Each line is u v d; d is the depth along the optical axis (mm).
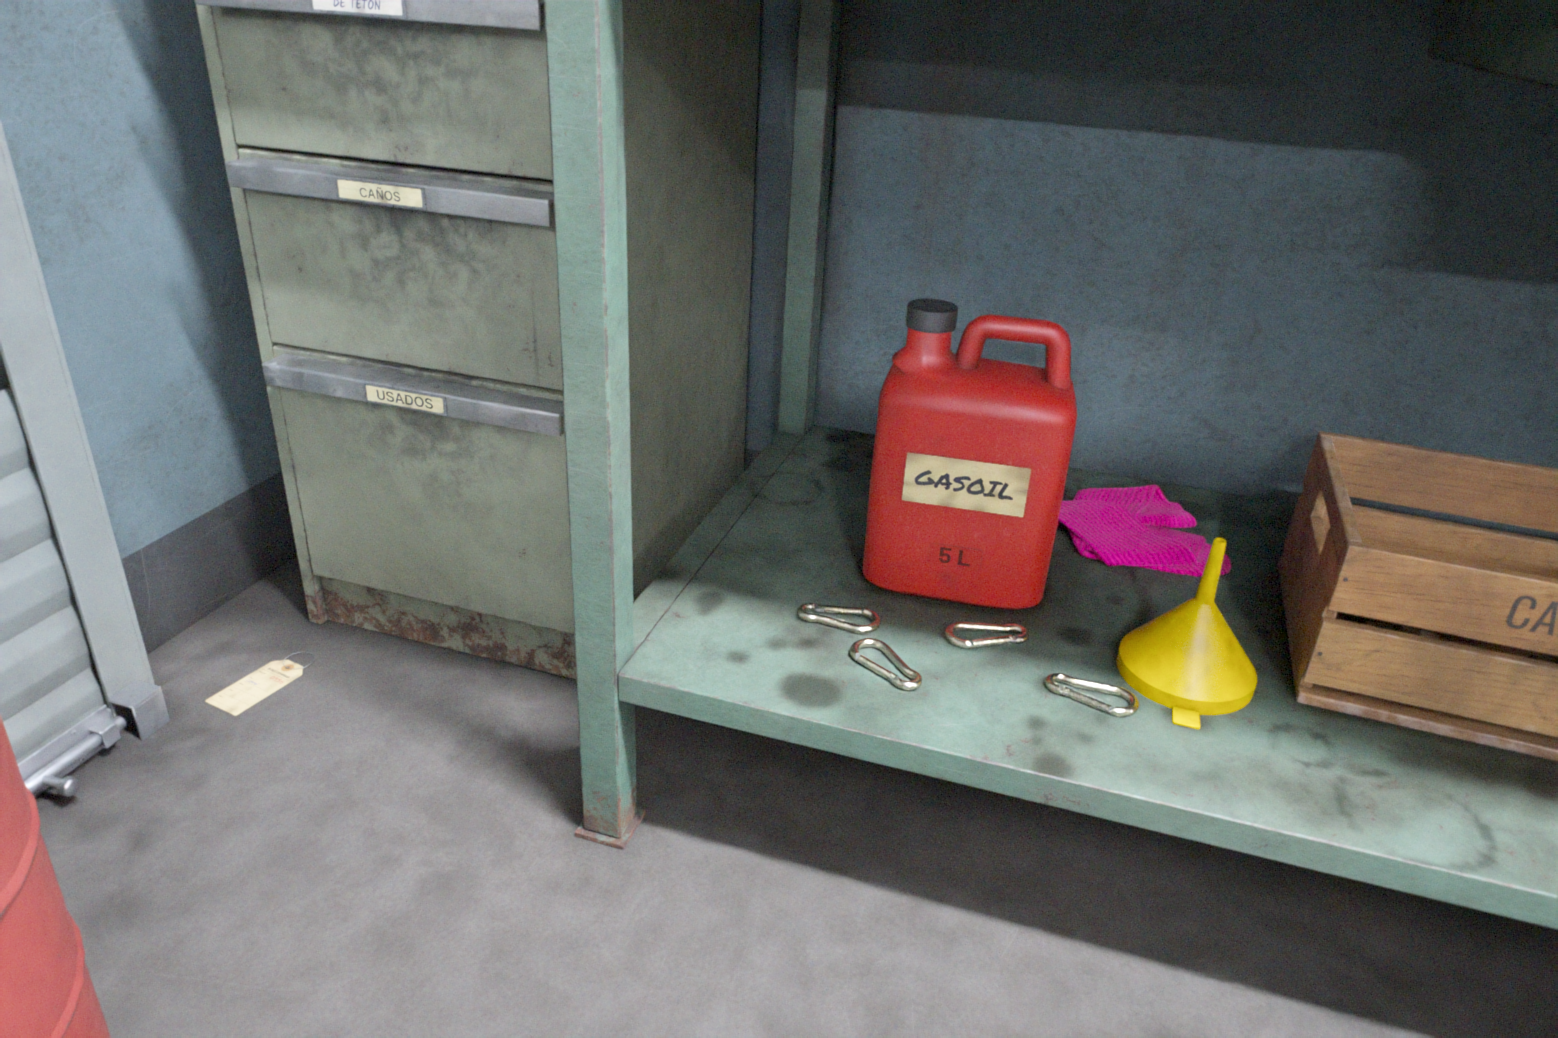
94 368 1117
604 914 947
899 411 986
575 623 919
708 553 1133
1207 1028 873
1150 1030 869
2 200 908
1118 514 1207
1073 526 1182
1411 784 852
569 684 1243
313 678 1229
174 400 1224
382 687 1221
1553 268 1153
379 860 990
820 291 1372
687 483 1331
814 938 935
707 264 1258
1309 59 1139
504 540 1174
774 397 1503
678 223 1151
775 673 944
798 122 1259
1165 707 927
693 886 981
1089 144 1240
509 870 987
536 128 956
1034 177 1274
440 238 1034
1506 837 803
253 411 1345
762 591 1066
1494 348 1204
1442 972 936
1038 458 975
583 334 793
